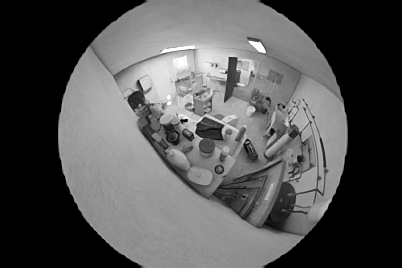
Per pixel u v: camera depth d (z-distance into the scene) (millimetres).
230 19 159
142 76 2253
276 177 469
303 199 296
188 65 3565
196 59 3495
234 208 745
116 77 1422
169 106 3711
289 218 287
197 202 261
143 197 78
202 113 2927
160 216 67
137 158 176
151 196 96
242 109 3308
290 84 1635
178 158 480
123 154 119
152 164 260
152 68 2360
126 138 196
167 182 231
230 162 668
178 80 3622
